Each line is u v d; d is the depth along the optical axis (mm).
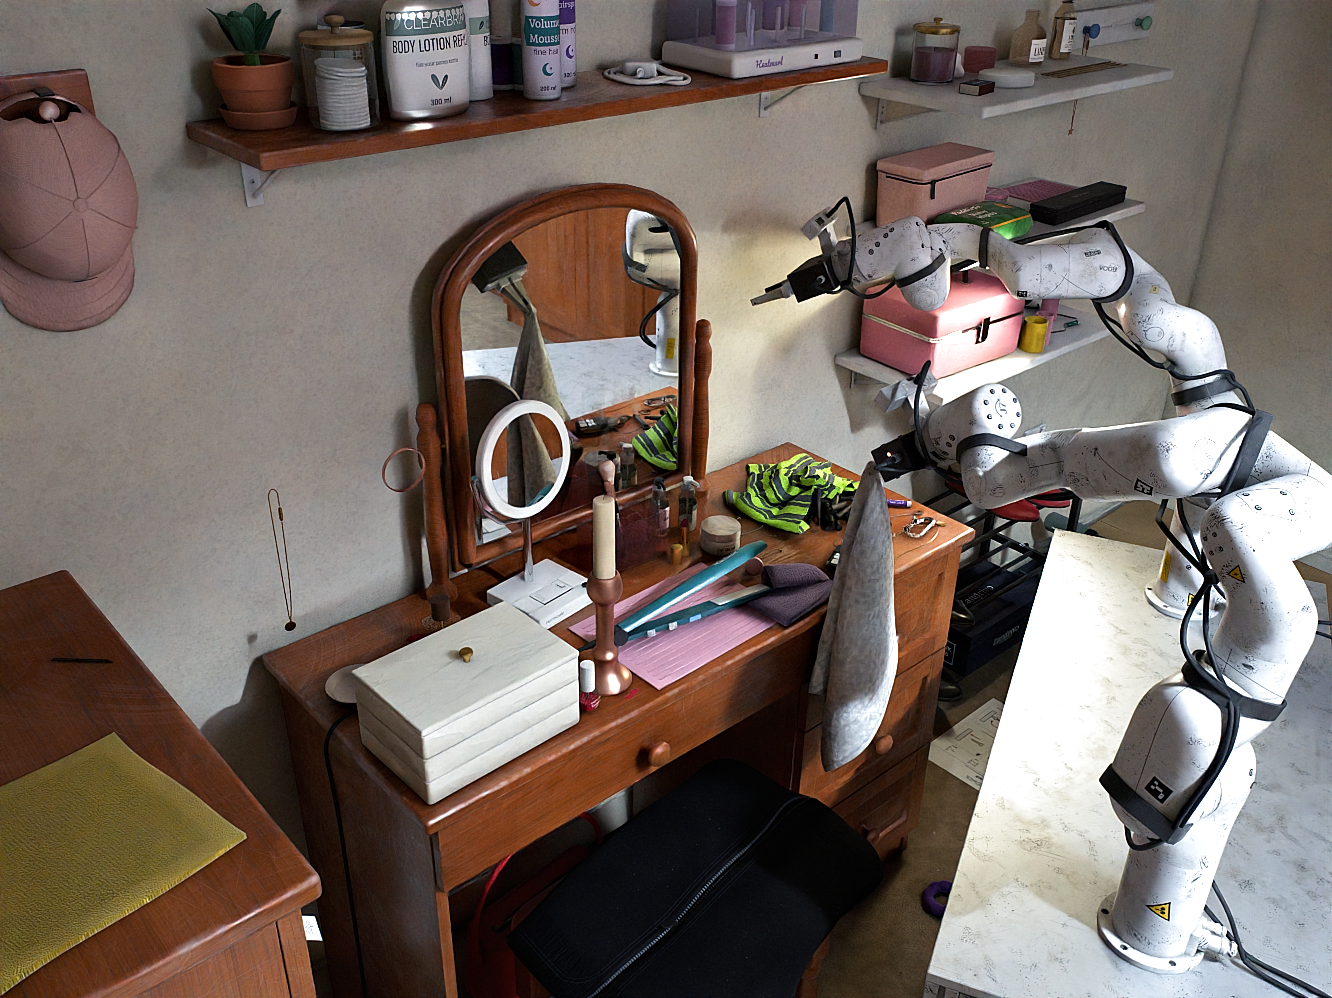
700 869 1760
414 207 1658
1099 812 1662
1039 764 1746
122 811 842
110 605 1581
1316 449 3282
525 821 1591
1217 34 2955
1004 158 2551
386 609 1847
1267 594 1162
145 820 836
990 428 1487
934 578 2099
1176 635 2035
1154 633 2039
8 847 811
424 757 1438
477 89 1543
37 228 1254
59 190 1247
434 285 1727
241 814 848
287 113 1384
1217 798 1295
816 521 2108
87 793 858
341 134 1370
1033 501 2756
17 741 910
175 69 1385
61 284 1370
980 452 1487
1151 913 1411
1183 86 2940
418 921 1639
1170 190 3097
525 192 1771
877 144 2259
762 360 2273
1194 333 1830
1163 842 1280
